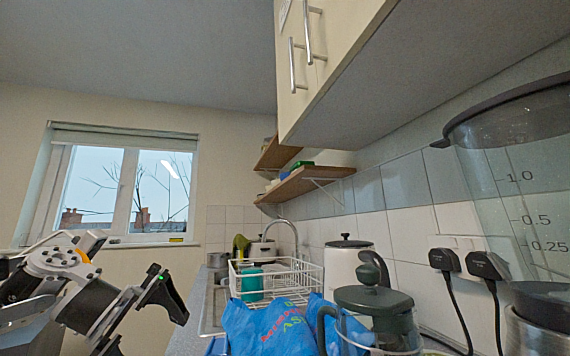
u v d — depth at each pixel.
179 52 1.314
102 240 0.352
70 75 1.498
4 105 1.520
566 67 0.334
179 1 1.025
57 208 1.547
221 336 0.497
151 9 1.061
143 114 1.749
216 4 1.040
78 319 0.260
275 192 1.218
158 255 1.526
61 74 1.489
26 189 1.430
